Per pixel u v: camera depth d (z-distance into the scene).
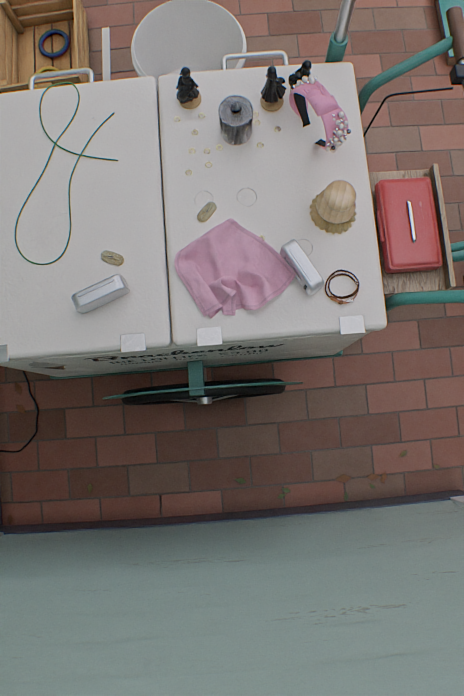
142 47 1.918
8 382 2.071
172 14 1.904
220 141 1.222
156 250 1.194
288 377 2.069
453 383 2.065
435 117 2.185
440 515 1.662
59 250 1.195
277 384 1.652
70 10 2.173
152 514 2.014
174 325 1.177
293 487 2.024
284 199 1.206
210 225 1.200
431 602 0.958
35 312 1.180
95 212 1.204
